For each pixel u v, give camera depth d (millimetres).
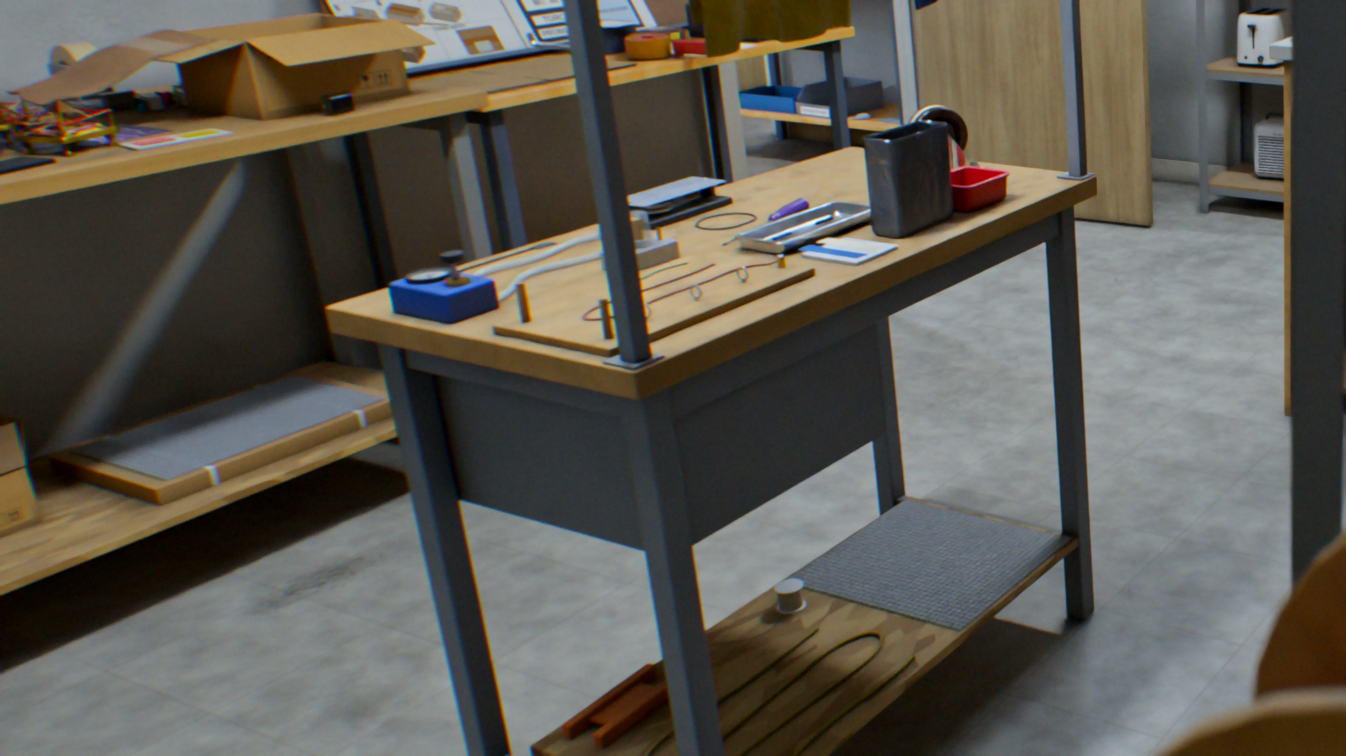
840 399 2043
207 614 2710
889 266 1981
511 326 1705
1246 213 5410
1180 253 4921
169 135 2568
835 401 2034
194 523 3058
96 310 3005
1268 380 3821
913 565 2529
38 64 2856
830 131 6568
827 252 2010
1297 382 852
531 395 1748
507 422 1845
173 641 2622
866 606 2399
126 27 2988
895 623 2348
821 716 2107
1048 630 2655
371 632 2650
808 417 1987
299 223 3310
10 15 2804
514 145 3857
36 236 2891
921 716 2403
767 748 2035
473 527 3039
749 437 1886
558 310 1759
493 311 1792
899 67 5473
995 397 3712
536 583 2818
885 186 2071
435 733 2360
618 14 3912
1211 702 2440
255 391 3148
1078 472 2595
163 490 2706
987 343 4089
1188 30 5652
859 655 2259
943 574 2499
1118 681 2499
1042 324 4240
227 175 3206
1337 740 372
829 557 2557
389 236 3495
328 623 2680
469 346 1709
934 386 3783
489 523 3056
